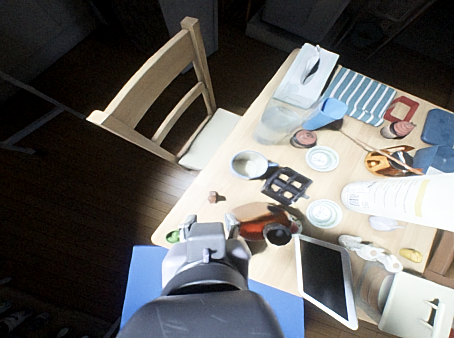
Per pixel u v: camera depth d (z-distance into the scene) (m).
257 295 0.059
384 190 0.321
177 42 0.360
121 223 0.980
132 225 0.984
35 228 0.928
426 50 1.544
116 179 1.025
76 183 0.996
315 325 0.985
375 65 1.440
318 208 0.401
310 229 0.397
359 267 0.392
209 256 0.088
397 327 0.301
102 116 0.296
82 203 0.978
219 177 0.398
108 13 1.249
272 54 1.343
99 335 0.806
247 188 0.400
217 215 0.380
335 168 0.436
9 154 0.988
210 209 0.381
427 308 0.314
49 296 0.874
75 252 0.926
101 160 1.037
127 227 0.979
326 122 0.378
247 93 1.246
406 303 0.311
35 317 0.770
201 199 0.383
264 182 0.408
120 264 0.938
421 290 0.319
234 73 1.268
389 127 0.441
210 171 0.399
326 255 0.307
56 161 1.008
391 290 0.317
